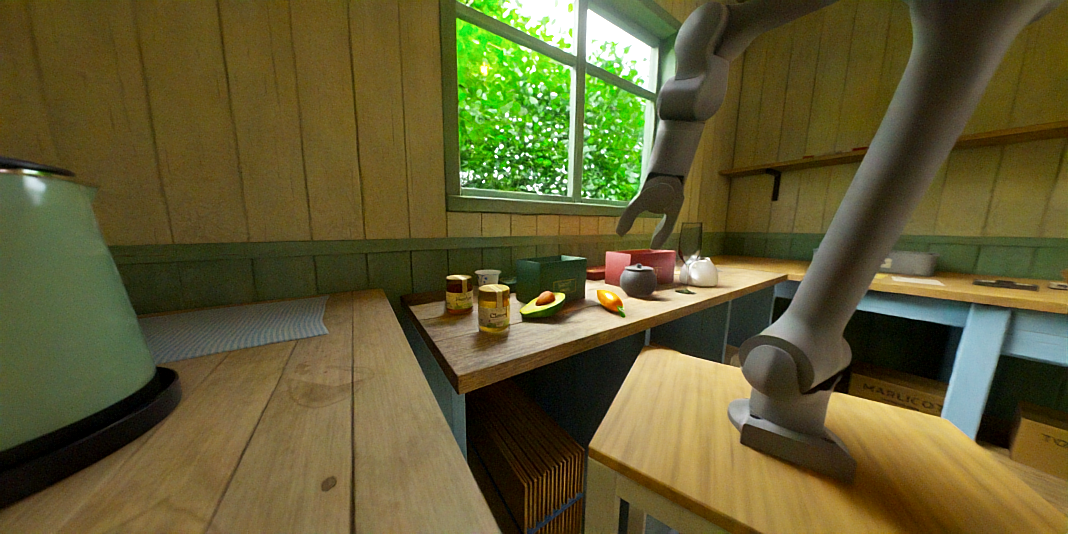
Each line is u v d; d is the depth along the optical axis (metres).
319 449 0.203
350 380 0.296
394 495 0.168
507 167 2.631
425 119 0.758
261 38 0.564
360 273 0.719
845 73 1.401
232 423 0.229
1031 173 1.026
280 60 0.584
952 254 1.182
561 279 0.679
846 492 0.252
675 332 1.068
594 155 2.810
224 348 0.367
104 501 0.162
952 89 0.203
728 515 0.233
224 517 0.154
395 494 0.169
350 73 0.653
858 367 1.207
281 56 0.584
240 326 0.450
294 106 0.606
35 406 0.170
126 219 0.497
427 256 0.809
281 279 0.632
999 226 1.088
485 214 0.895
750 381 0.307
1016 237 1.057
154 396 0.242
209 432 0.218
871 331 1.392
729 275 1.099
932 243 1.223
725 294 0.805
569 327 0.530
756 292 1.219
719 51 0.355
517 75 2.295
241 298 0.598
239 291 0.595
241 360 0.337
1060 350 0.720
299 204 0.633
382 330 0.437
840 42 1.406
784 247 1.657
